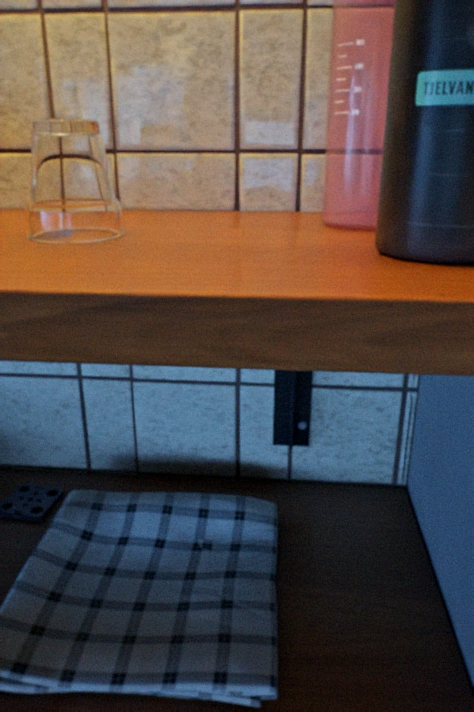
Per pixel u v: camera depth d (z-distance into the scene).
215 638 0.420
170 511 0.534
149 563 0.495
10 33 0.498
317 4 0.472
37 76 0.509
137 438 0.627
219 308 0.254
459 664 0.411
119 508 0.539
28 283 0.271
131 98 0.508
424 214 0.303
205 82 0.499
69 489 0.614
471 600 0.406
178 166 0.525
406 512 0.577
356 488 0.616
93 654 0.404
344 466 0.617
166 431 0.620
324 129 0.503
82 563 0.492
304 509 0.582
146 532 0.518
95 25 0.490
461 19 0.269
